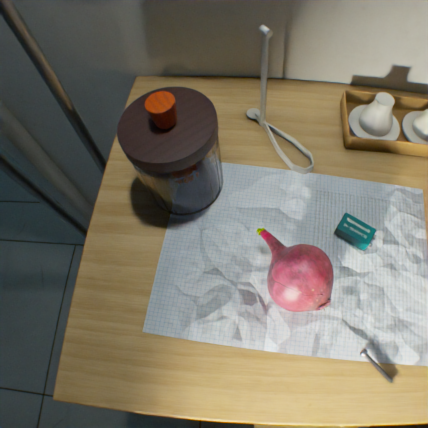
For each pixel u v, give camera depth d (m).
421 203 0.436
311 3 0.397
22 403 1.073
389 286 0.391
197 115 0.331
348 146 0.460
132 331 0.367
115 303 0.379
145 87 0.511
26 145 0.655
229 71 0.514
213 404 0.340
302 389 0.347
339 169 0.453
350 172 0.452
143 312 0.376
